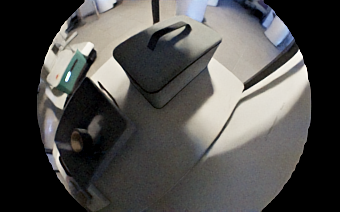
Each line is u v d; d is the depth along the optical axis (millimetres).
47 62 218
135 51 202
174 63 198
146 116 324
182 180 352
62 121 189
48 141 345
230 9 1064
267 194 54
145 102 336
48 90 335
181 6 537
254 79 312
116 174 262
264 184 80
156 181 269
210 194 174
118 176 260
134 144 297
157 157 292
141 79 184
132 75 189
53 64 321
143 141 302
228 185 157
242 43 745
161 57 200
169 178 275
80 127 282
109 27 707
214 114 340
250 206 62
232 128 352
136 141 301
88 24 771
